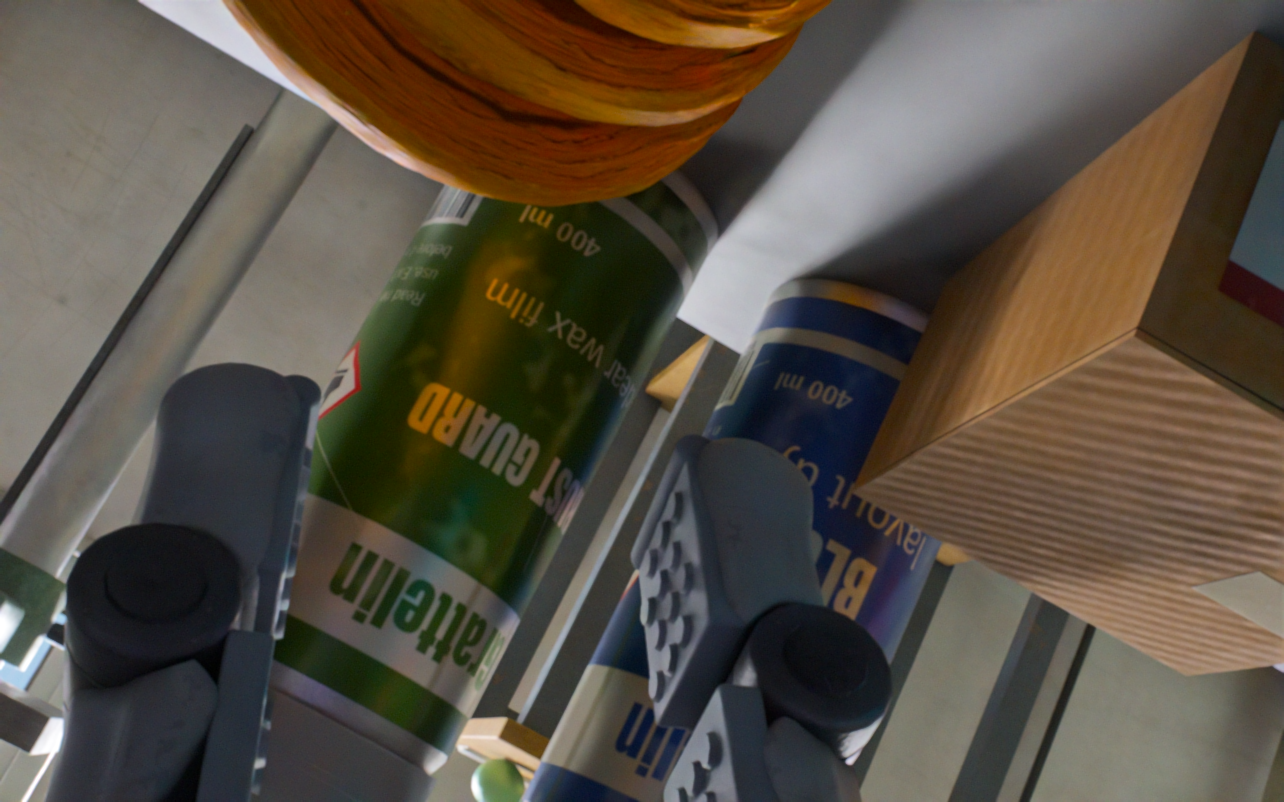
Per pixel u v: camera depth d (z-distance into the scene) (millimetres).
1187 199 218
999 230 312
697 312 425
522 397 330
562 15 221
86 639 109
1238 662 307
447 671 320
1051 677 2547
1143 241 227
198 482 122
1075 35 247
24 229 2245
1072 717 2542
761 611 129
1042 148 280
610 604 1673
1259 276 216
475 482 323
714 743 121
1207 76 238
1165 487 248
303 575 313
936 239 327
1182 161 228
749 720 121
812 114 306
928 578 2218
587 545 2090
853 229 341
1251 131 223
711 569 131
